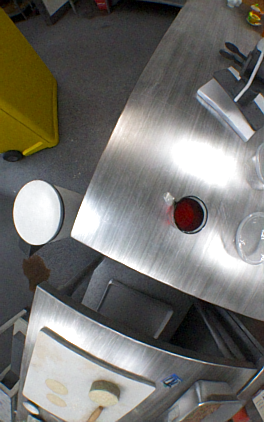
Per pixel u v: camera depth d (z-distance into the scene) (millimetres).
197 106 345
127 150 372
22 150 1266
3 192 1414
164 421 276
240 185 334
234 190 337
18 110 768
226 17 303
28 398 388
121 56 1226
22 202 702
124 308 942
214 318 704
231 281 339
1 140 1004
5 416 547
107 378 333
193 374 313
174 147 356
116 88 1237
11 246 1403
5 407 527
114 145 376
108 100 1249
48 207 681
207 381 293
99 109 1261
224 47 320
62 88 1314
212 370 305
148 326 921
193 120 348
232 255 339
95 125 1267
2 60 554
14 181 1390
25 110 837
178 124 354
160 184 363
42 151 1340
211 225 347
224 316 636
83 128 1282
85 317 351
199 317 846
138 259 372
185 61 344
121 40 1222
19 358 1076
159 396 326
